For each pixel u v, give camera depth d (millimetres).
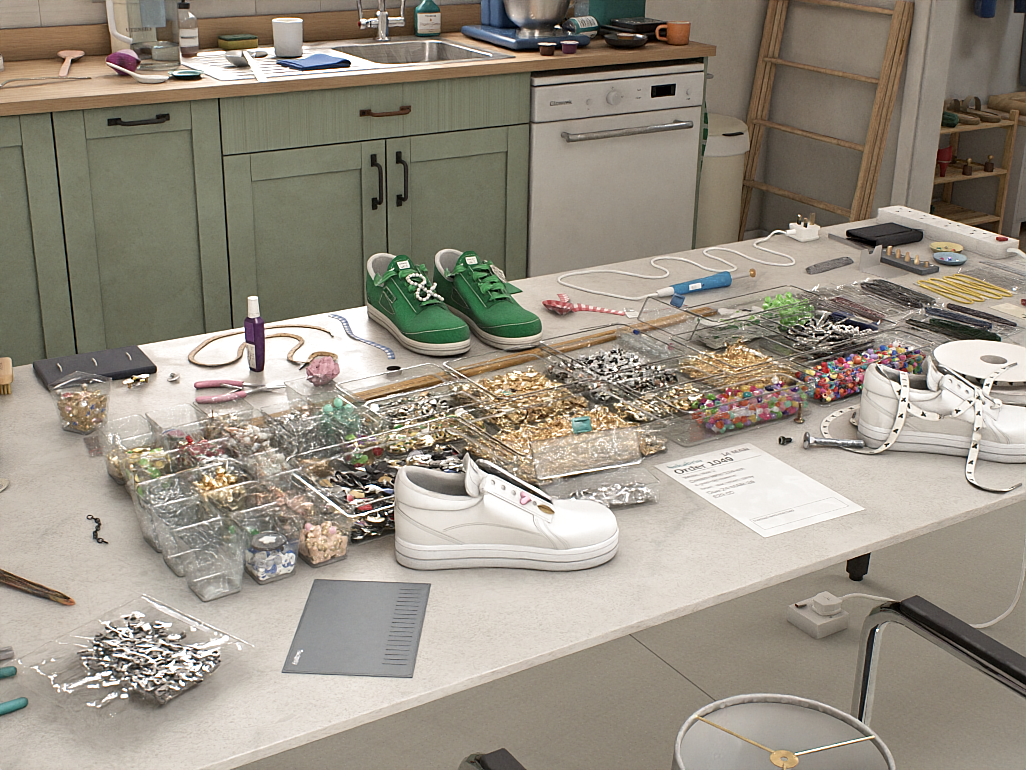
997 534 3179
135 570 1436
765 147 5146
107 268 3354
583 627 1347
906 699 2563
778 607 2862
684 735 1326
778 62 4864
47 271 3272
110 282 3370
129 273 3388
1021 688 1422
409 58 4073
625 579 1435
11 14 3591
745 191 5087
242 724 1192
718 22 4841
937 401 1706
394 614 1361
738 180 4676
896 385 1714
